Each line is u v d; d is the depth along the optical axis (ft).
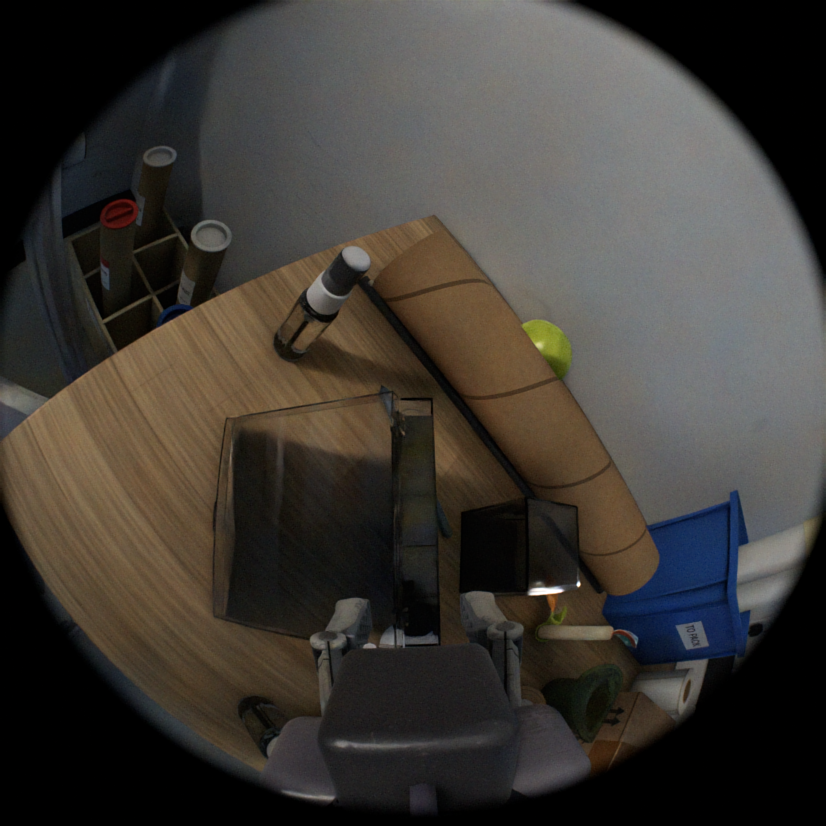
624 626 1.314
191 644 0.557
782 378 1.093
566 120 1.140
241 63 1.630
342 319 1.129
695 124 0.836
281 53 1.486
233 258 2.724
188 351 0.808
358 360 1.108
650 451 1.707
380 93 1.443
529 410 1.075
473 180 1.512
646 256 1.281
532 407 1.073
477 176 1.491
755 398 1.227
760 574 0.947
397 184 1.711
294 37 1.382
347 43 1.313
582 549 1.207
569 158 1.235
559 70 1.008
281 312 1.010
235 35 1.486
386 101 1.459
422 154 1.554
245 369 0.888
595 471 1.112
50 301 0.951
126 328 2.380
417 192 1.685
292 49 1.444
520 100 1.180
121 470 0.617
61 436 0.541
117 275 1.956
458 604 0.984
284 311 1.017
